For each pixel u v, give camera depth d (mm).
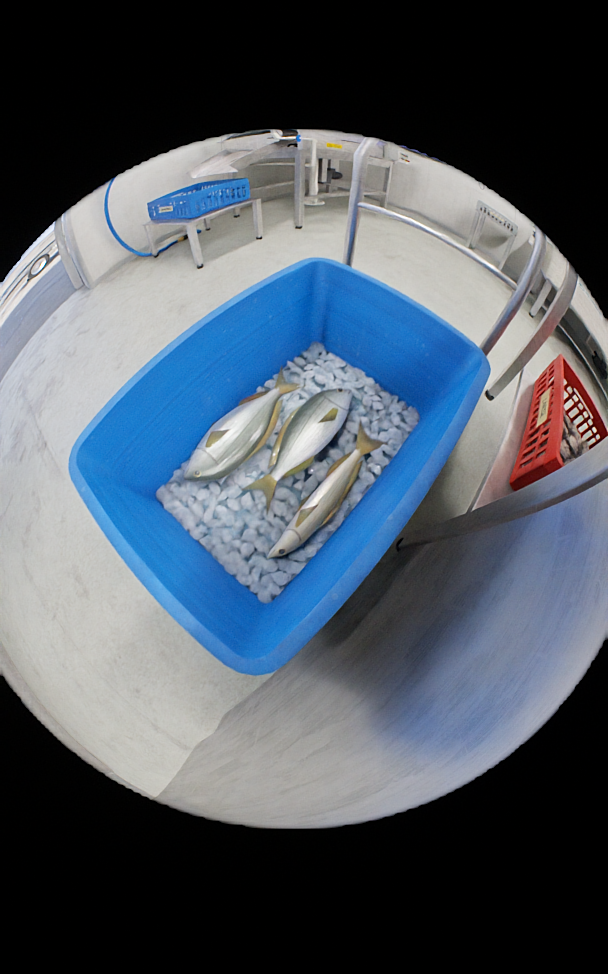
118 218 713
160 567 291
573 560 97
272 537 491
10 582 593
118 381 819
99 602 617
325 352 609
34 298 1277
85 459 321
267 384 580
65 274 1286
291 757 177
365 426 553
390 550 671
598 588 54
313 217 1219
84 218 450
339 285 445
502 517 272
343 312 495
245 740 289
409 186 1087
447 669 151
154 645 593
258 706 418
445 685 136
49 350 916
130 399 341
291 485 521
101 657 564
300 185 795
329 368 596
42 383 849
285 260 1009
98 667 551
